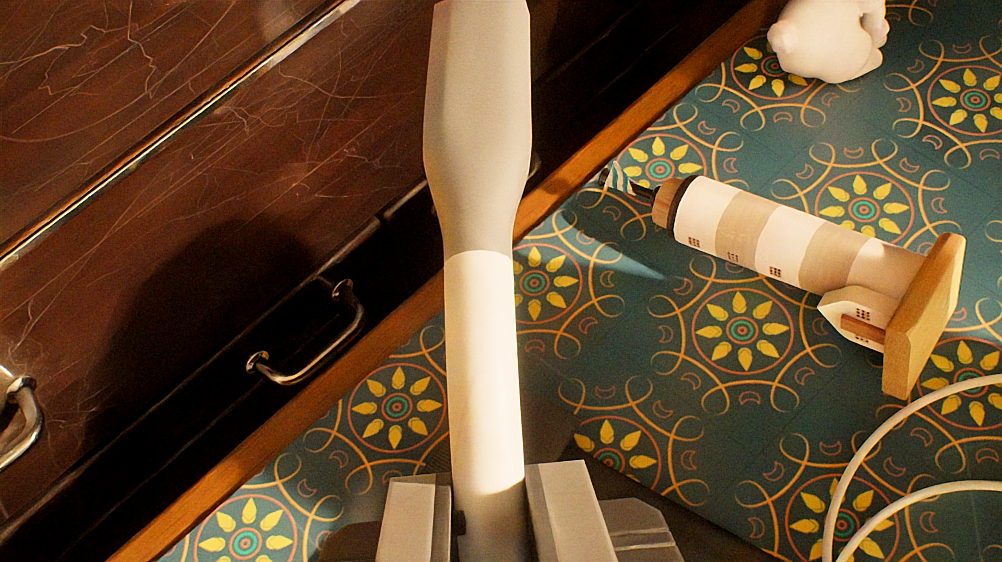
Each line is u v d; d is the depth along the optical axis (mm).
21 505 641
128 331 624
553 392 596
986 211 622
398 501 131
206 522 582
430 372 610
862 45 654
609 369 600
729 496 558
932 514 542
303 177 653
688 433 577
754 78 686
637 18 800
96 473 670
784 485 557
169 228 603
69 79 512
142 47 529
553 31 741
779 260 585
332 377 619
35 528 659
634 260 631
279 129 619
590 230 645
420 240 766
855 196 636
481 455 133
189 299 643
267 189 638
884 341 561
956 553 532
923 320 536
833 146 655
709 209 601
